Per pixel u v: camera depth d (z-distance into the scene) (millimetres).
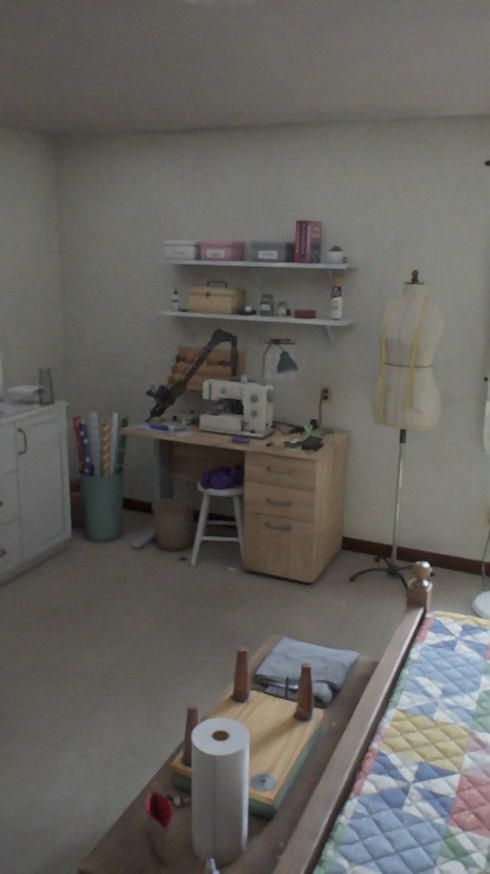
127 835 1658
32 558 4106
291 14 2150
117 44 2506
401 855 1433
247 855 1610
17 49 2597
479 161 3675
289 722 1961
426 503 4180
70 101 3503
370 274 4023
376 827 1502
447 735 1794
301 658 2318
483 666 2100
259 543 3995
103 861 1587
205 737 1568
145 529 4699
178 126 4147
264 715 1988
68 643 3327
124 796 2405
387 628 3522
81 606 3673
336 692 2178
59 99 3461
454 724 1837
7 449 3767
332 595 3849
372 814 1536
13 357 4553
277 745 1868
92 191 4623
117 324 4766
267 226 4204
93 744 2654
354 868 1400
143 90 3225
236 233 4290
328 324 3946
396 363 3693
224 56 2631
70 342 4951
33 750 2616
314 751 1951
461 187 3736
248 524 3997
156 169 4409
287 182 4099
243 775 1559
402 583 4007
